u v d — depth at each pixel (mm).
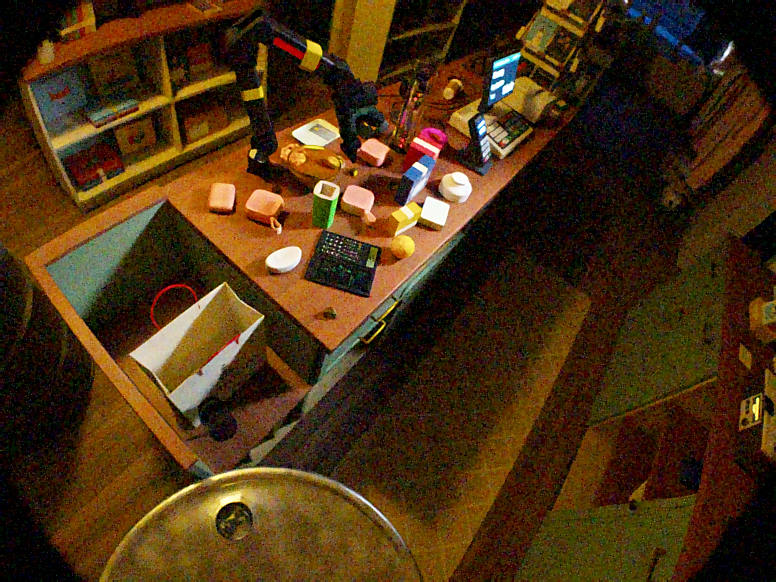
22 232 1693
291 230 975
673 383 1396
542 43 1961
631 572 905
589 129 3934
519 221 2700
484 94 1313
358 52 2976
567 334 2225
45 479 1194
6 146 1942
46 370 1124
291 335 927
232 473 686
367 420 1661
